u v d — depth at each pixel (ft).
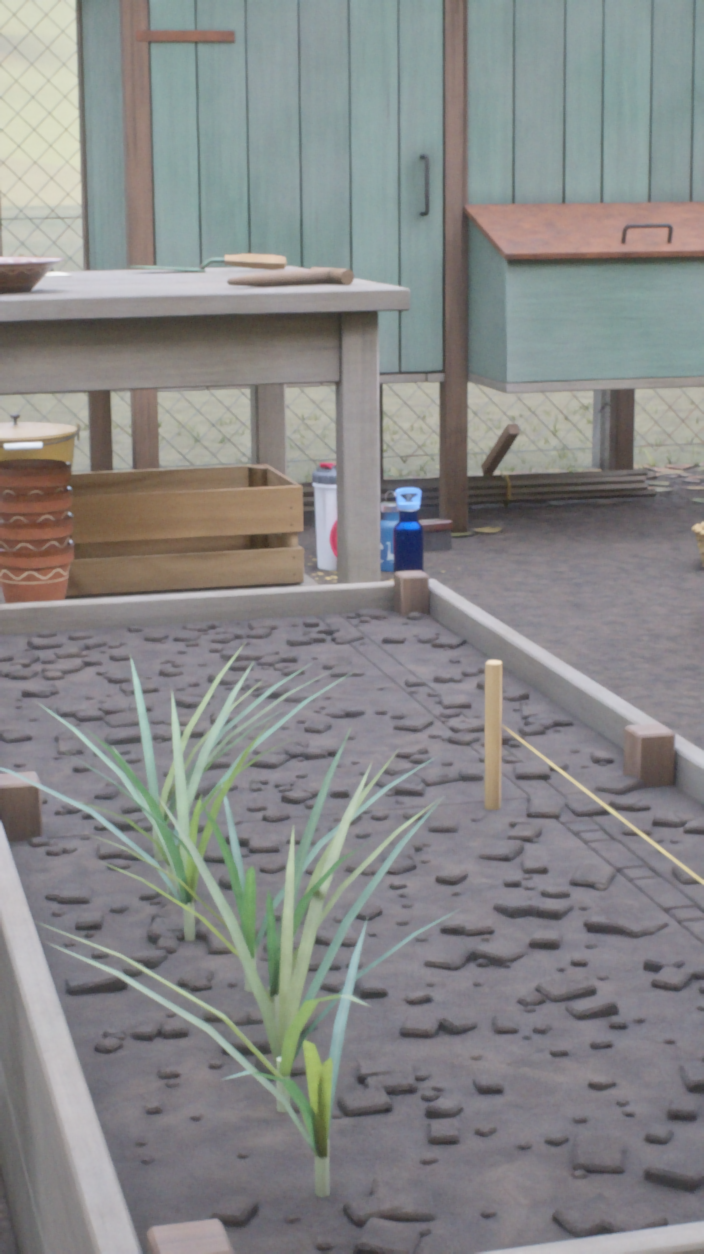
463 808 7.438
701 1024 5.550
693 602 15.220
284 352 11.062
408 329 17.606
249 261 12.891
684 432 24.741
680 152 17.889
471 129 17.407
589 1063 5.318
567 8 17.396
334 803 7.512
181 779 6.344
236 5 16.719
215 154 16.919
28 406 28.112
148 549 13.301
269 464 13.411
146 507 12.270
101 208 18.559
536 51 17.408
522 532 18.160
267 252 17.187
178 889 6.635
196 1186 4.694
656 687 12.776
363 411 11.180
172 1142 4.909
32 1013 5.331
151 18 16.578
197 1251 4.017
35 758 8.119
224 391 29.691
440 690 9.104
